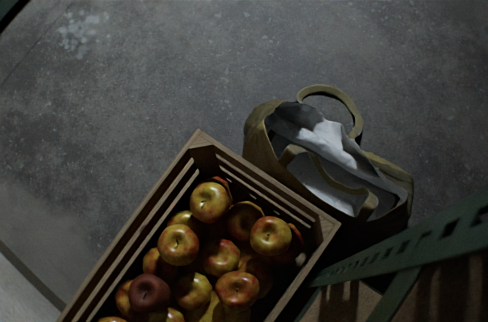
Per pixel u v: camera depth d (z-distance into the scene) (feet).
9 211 3.869
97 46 4.320
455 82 4.087
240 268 2.634
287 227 2.473
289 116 3.727
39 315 2.885
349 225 3.169
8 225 3.831
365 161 3.722
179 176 2.738
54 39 4.377
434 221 0.767
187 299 2.554
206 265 2.623
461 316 0.658
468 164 3.851
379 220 2.862
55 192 3.908
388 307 0.705
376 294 1.859
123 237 2.424
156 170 3.935
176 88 4.149
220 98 4.105
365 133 3.967
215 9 4.384
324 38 4.250
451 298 0.668
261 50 4.231
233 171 2.807
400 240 0.955
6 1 4.120
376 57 4.179
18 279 3.231
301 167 3.899
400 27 4.272
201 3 4.412
